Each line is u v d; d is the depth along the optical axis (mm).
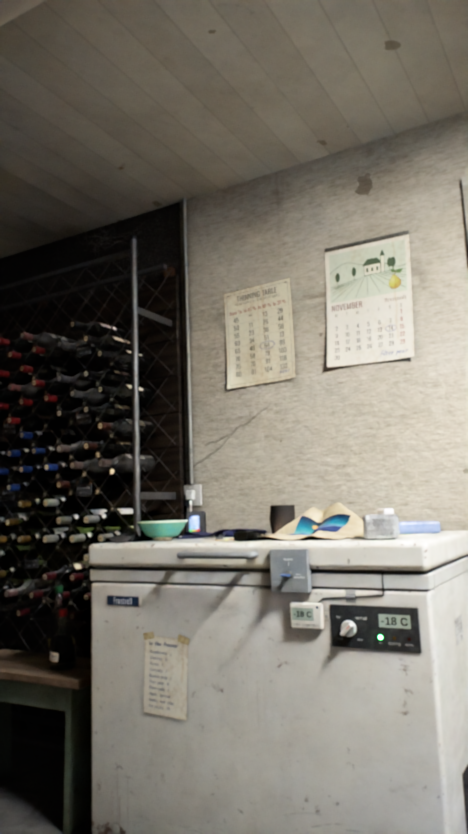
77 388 2671
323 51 1934
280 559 1652
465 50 1953
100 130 2288
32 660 2305
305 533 1971
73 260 3113
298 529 1995
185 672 1779
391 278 2315
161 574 1855
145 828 1789
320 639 1601
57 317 3055
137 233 2932
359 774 1519
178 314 2720
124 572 1920
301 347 2466
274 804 1614
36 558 2623
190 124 2271
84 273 3067
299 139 2387
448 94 2158
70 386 2641
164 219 2864
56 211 2881
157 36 1849
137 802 1811
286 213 2561
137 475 2397
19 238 3144
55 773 2434
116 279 2841
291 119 2263
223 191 2724
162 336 2736
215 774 1702
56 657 2135
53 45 1871
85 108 2163
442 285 2226
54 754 2629
